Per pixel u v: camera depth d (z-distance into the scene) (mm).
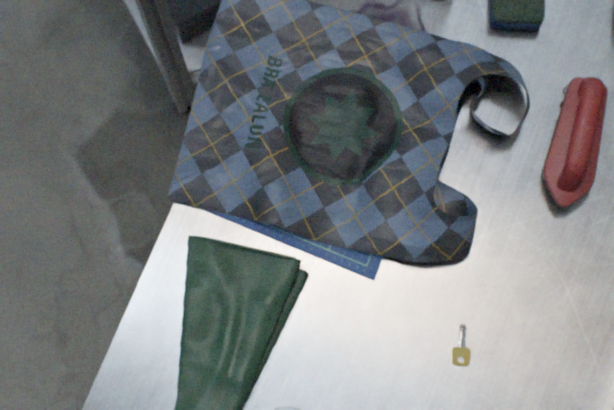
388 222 1566
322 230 1580
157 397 1546
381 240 1565
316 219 1579
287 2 1644
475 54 1612
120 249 2478
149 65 2553
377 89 1619
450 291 1570
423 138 1586
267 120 1593
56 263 2473
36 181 2507
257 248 1556
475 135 1610
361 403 1543
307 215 1576
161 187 2502
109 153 2517
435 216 1542
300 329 1561
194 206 1588
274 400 1544
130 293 2460
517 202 1592
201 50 2402
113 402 1545
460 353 1552
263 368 1552
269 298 1543
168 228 1588
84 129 2527
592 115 1527
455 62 1603
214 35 1634
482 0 1646
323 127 1606
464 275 1574
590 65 1627
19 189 2504
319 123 1607
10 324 2450
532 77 1624
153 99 2539
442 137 1586
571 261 1576
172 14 2310
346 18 1636
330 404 1543
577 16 1641
